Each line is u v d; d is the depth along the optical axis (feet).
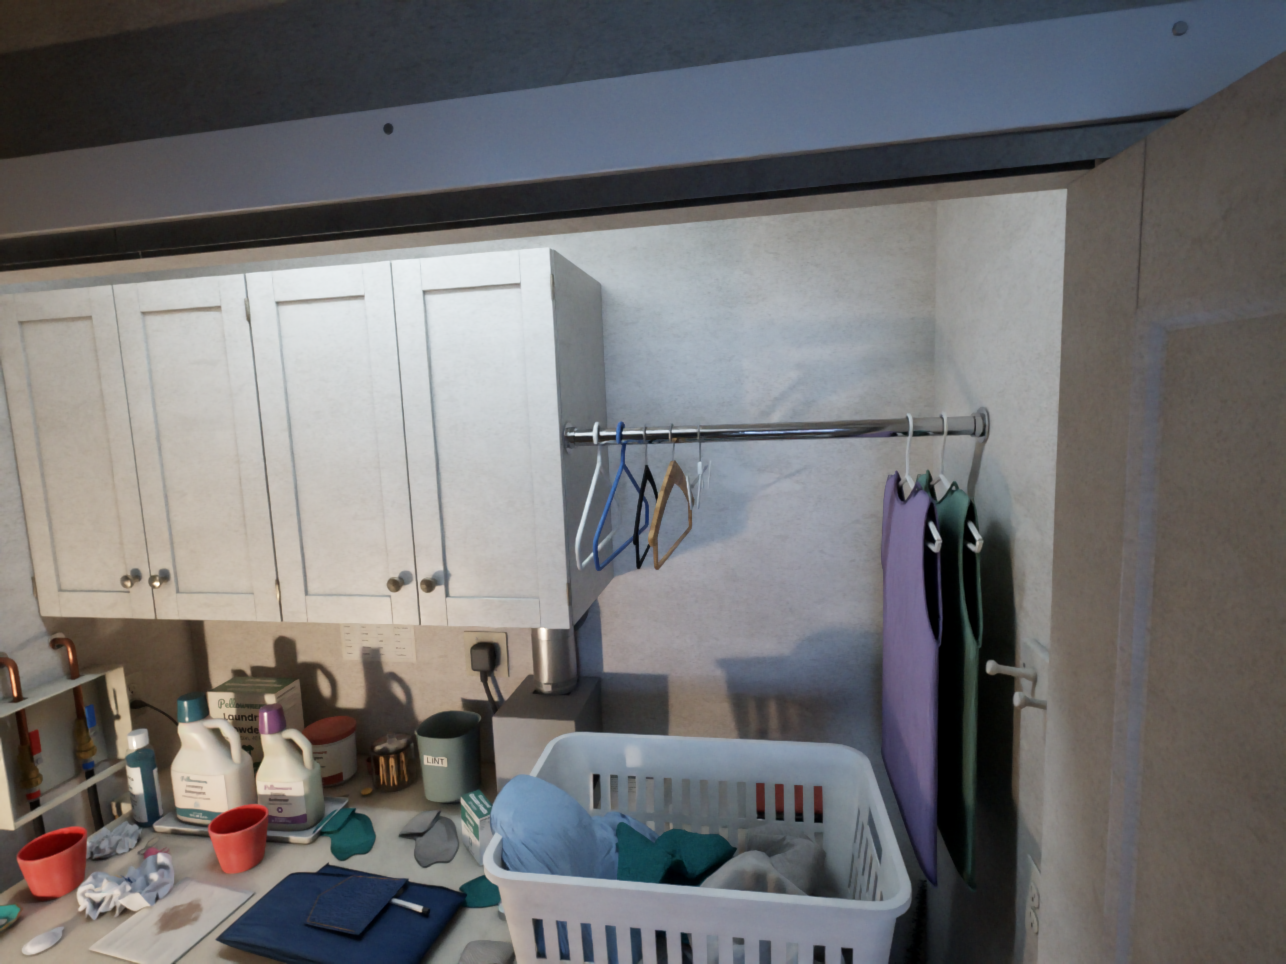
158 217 2.044
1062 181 2.062
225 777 4.894
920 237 4.621
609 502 3.741
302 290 4.160
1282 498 1.131
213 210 2.007
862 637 5.045
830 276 4.760
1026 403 3.087
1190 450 1.346
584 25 1.970
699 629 5.270
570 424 4.140
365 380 4.188
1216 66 1.508
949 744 3.539
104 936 3.933
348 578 4.391
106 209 2.073
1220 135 1.204
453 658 5.701
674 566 5.242
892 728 4.154
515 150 1.819
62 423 4.648
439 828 4.832
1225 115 1.191
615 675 5.450
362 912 3.822
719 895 2.882
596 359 4.885
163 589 4.640
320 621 4.442
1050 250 2.807
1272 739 1.164
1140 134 1.576
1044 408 2.892
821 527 4.996
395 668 5.817
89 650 5.233
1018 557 3.214
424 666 5.762
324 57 2.127
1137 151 1.435
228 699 5.567
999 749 3.519
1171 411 1.399
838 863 4.045
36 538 4.784
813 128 1.676
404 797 5.265
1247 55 1.495
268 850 4.683
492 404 4.055
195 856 4.649
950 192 2.130
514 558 4.158
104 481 4.646
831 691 5.141
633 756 4.282
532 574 4.150
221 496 4.488
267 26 2.148
